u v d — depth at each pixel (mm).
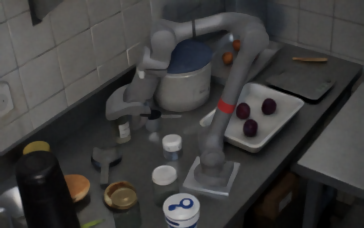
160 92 1812
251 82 1960
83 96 1794
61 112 1718
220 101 1389
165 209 1273
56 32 1607
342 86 1896
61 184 1185
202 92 1816
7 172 1584
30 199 1160
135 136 1734
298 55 2109
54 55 1630
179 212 1254
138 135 1737
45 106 1665
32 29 1527
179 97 1793
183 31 1261
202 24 1255
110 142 1716
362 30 1968
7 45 1471
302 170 1565
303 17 2113
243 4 2274
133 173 1581
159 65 1295
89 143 1719
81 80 1762
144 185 1533
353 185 1466
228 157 1611
